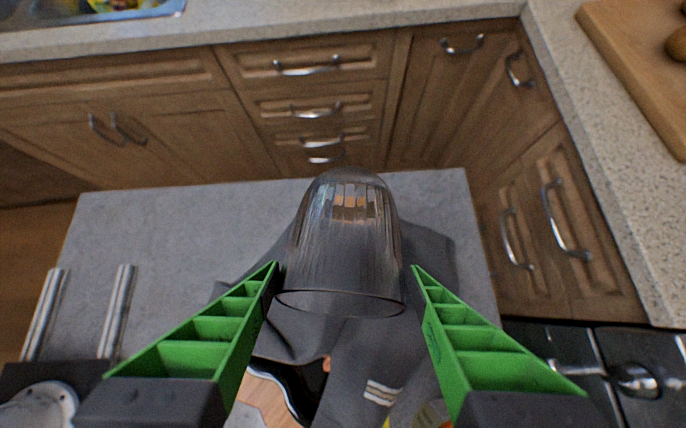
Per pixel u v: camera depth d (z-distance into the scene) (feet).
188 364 0.327
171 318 1.399
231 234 1.542
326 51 2.122
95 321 1.417
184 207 1.622
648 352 1.122
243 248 1.508
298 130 3.020
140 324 1.398
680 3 1.550
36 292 4.343
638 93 1.390
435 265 1.055
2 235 4.746
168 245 1.542
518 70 2.070
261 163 3.655
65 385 1.227
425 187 1.572
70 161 3.418
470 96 2.735
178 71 2.212
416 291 0.443
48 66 2.105
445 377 0.319
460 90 2.650
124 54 2.042
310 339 0.975
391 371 0.958
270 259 1.096
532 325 1.826
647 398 1.093
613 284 1.389
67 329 1.411
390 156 3.771
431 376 1.238
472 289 1.359
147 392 0.258
